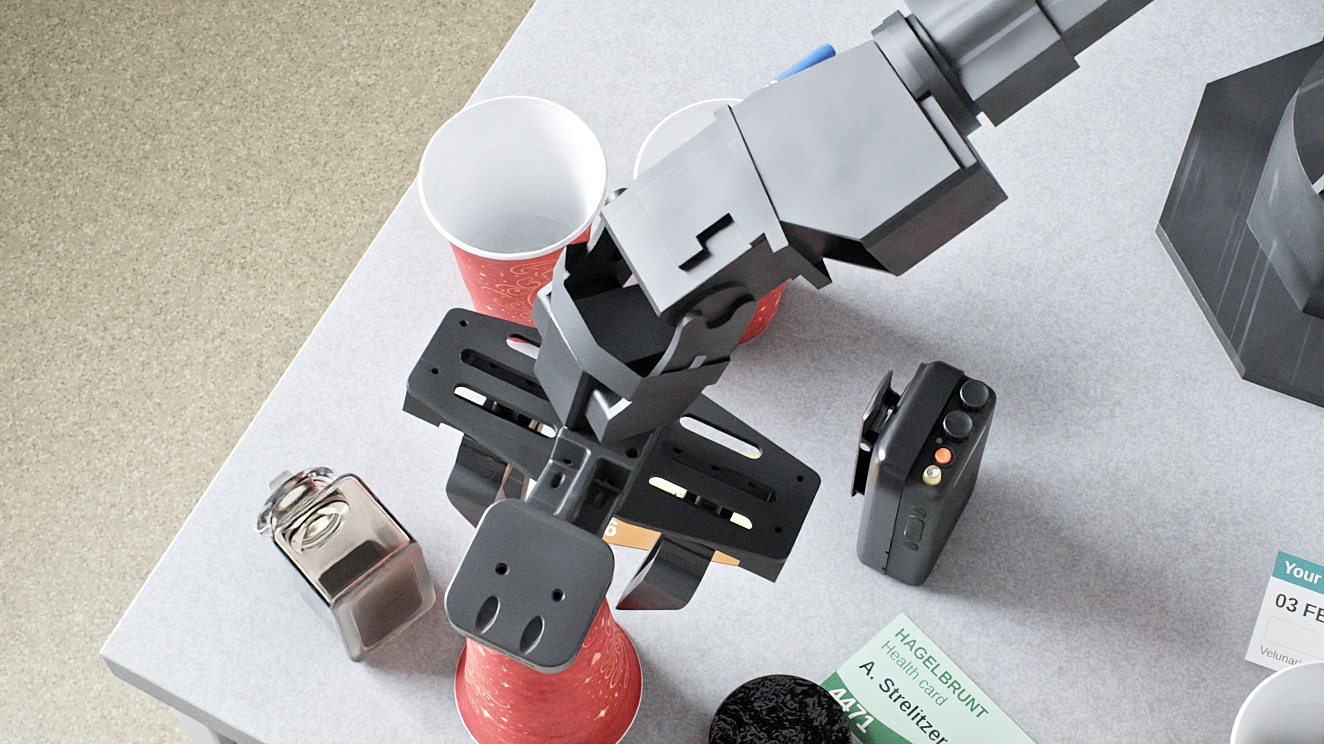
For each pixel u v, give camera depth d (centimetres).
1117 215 111.3
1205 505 104.5
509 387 85.3
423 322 108.7
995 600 102.4
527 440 84.2
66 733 176.4
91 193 198.1
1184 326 108.6
